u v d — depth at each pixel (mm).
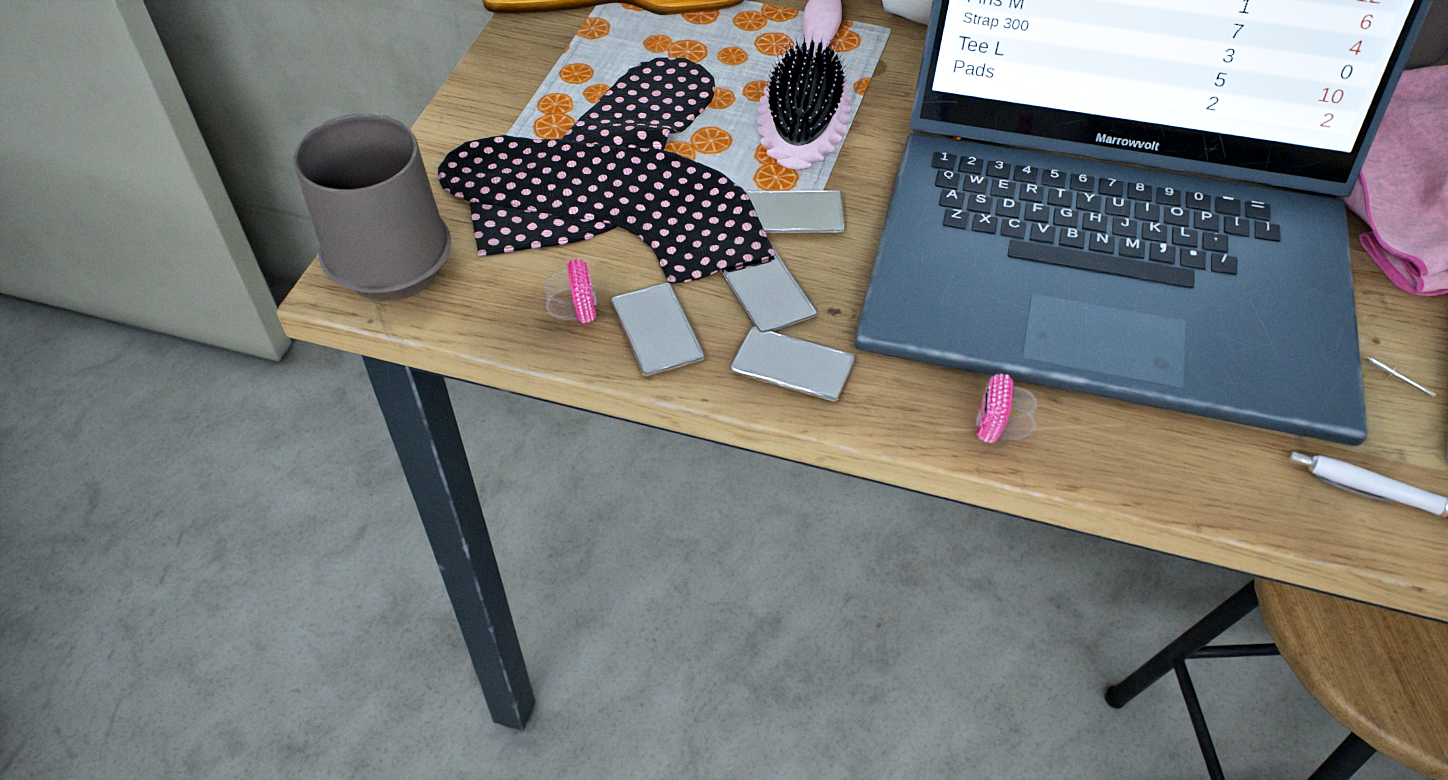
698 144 928
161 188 1517
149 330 1806
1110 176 880
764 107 936
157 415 1703
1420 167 892
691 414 763
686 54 1001
